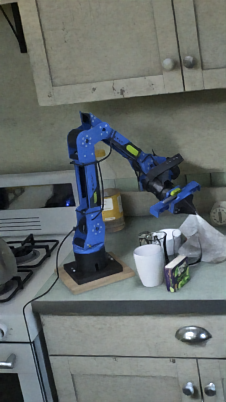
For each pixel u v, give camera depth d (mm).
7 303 2386
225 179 2638
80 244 2319
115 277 2295
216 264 2291
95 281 2292
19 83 2740
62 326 2314
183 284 2196
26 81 2729
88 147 2239
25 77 2725
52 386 2440
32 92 2738
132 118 2659
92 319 2272
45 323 2329
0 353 2375
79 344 2319
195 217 2351
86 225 2298
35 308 2281
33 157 2831
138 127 2665
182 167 2669
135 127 2668
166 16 2173
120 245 2547
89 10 2242
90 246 2306
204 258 2340
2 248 2424
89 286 2271
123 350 2279
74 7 2252
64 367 2367
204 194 2660
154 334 2226
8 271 2425
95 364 2328
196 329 2168
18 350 2350
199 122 2593
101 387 2362
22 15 2301
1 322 2336
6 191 2831
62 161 2801
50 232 2840
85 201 2338
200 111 2578
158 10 2173
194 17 2150
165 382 2284
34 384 2379
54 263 2610
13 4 2635
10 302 2389
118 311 2198
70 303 2237
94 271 2321
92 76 2312
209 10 2139
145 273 2205
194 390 2254
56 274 2420
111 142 2273
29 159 2839
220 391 2228
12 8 2641
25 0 2281
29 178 2789
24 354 2348
